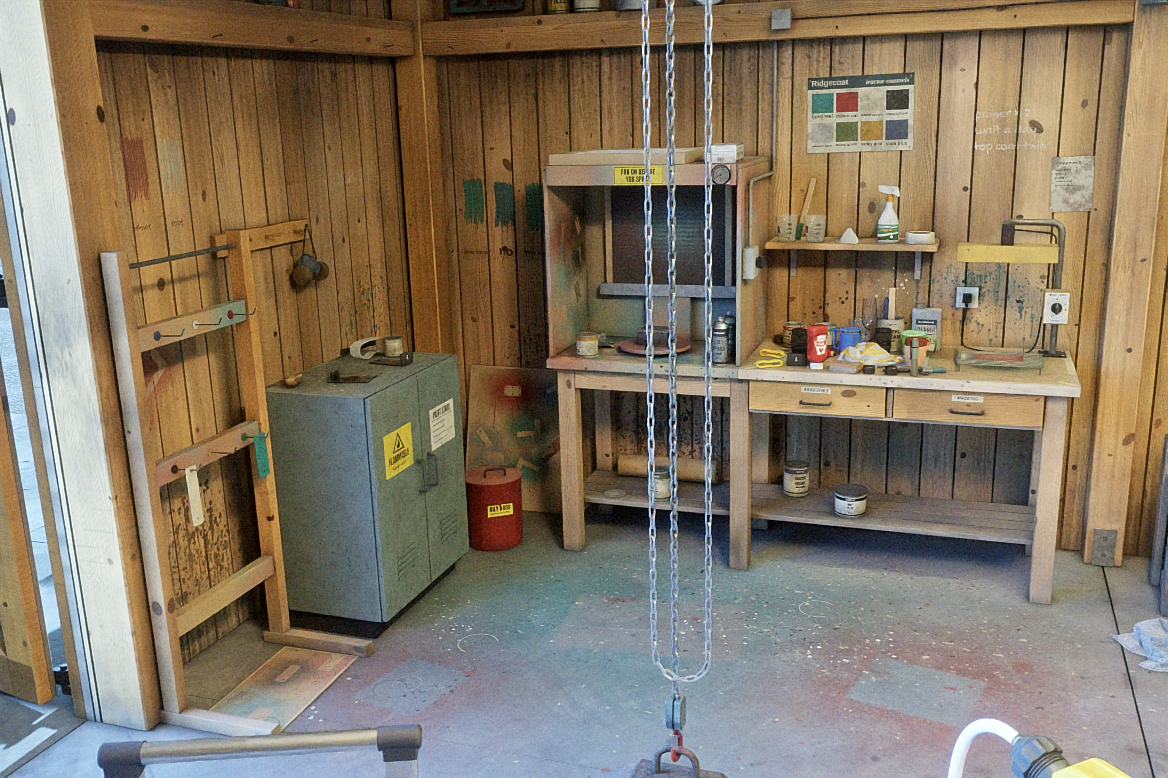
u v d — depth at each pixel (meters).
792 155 4.599
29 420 3.290
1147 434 4.411
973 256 4.031
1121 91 4.142
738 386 4.328
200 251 3.471
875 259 4.594
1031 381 3.951
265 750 1.397
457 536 4.475
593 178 4.296
